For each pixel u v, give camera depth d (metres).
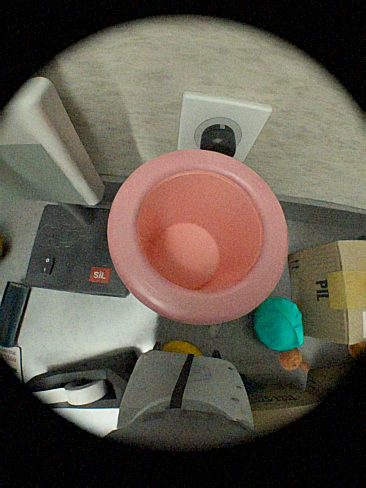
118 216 0.120
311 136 0.191
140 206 0.127
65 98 0.166
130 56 0.131
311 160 0.226
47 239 0.288
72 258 0.283
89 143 0.227
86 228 0.299
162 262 0.220
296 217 0.352
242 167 0.141
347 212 0.313
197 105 0.164
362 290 0.212
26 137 0.087
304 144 0.204
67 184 0.131
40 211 0.328
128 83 0.154
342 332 0.204
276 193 0.308
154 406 0.100
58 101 0.085
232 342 0.291
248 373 0.278
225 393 0.127
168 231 0.233
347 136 0.181
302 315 0.284
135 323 0.287
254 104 0.160
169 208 0.187
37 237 0.287
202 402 0.100
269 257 0.121
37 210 0.328
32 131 0.083
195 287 0.215
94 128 0.204
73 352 0.265
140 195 0.127
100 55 0.129
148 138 0.217
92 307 0.288
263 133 0.197
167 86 0.156
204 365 0.171
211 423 0.066
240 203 0.152
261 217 0.133
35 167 0.111
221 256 0.221
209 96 0.158
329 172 0.243
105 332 0.279
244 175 0.139
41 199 0.156
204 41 0.119
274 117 0.176
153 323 0.290
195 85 0.154
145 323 0.289
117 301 0.295
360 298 0.208
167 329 0.289
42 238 0.287
